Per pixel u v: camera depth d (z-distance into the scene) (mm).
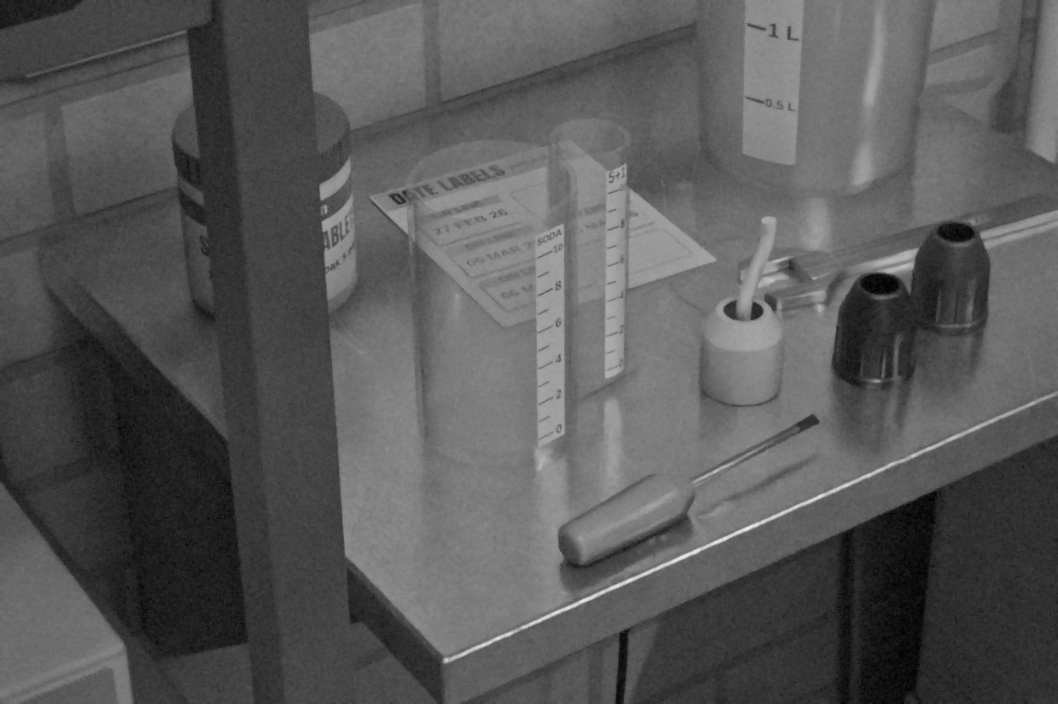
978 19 1562
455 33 1323
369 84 1306
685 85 1366
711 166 1287
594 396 1107
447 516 1032
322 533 853
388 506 1038
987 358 1129
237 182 762
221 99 750
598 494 1044
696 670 1719
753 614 1726
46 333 1263
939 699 1637
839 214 1243
